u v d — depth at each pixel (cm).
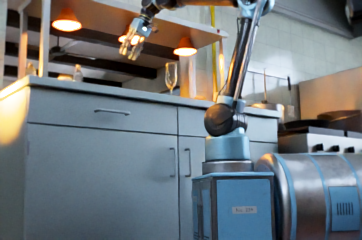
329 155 177.3
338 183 163.6
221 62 264.4
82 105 179.0
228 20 321.8
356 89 318.0
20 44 220.3
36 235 160.8
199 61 299.3
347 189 162.6
